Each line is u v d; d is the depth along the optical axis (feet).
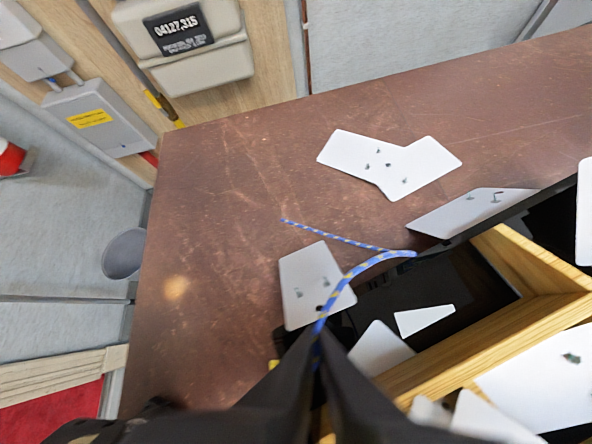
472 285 0.568
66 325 2.643
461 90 0.883
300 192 0.813
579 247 0.531
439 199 0.710
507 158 0.728
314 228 0.743
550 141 0.727
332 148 0.852
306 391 0.262
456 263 0.596
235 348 0.630
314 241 0.724
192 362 0.635
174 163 0.994
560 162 0.692
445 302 0.563
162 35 1.741
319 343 0.333
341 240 0.701
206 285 0.725
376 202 0.744
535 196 0.492
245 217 0.809
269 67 2.586
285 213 0.787
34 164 2.651
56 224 2.753
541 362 0.404
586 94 0.777
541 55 0.886
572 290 0.414
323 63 2.689
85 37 2.093
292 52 2.526
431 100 0.888
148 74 2.465
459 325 0.537
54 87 2.349
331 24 2.334
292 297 0.534
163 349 0.664
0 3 1.694
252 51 2.407
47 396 3.333
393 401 0.191
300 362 0.254
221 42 1.870
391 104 0.916
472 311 0.545
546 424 0.403
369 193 0.762
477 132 0.789
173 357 0.649
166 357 0.653
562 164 0.688
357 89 0.989
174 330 0.682
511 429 0.309
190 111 2.953
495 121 0.795
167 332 0.683
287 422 0.178
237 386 0.590
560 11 2.270
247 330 0.645
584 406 0.390
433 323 0.548
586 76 0.808
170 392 0.612
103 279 3.207
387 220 0.711
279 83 2.780
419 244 0.662
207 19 1.737
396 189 0.736
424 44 2.659
